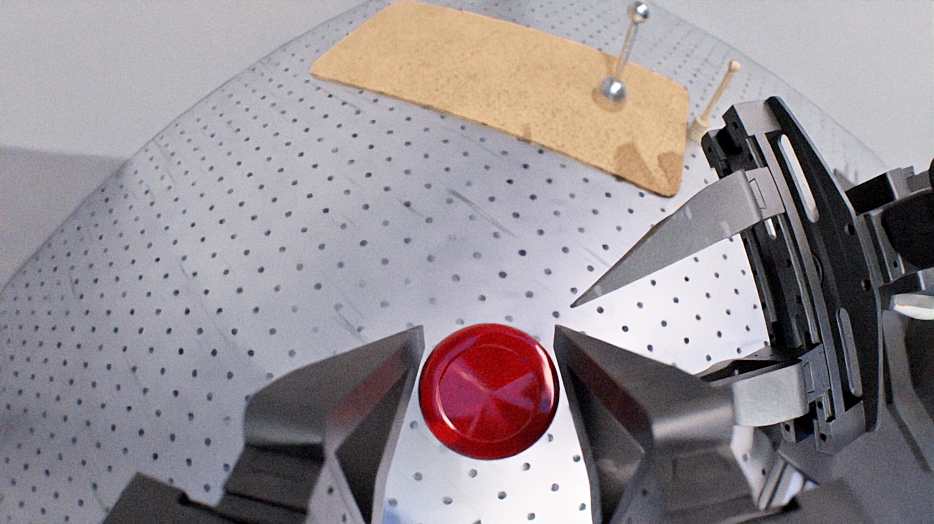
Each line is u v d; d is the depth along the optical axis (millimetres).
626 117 395
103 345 255
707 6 505
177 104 383
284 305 286
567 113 391
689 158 377
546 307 293
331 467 69
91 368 244
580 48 459
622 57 349
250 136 374
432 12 493
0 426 200
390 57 433
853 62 378
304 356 268
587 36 485
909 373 214
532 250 316
